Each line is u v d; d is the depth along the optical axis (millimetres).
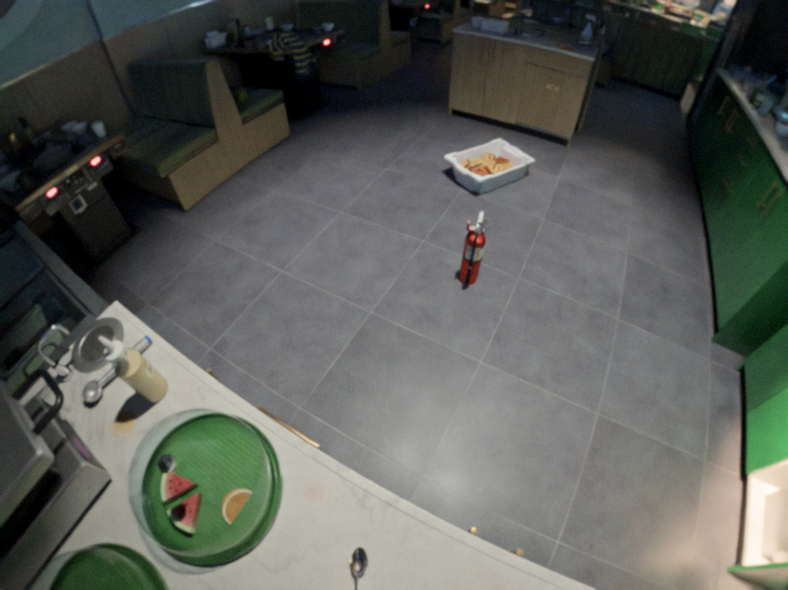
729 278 1655
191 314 1923
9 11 1585
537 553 1167
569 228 2271
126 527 518
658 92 4086
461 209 2398
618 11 4970
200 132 2430
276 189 2619
